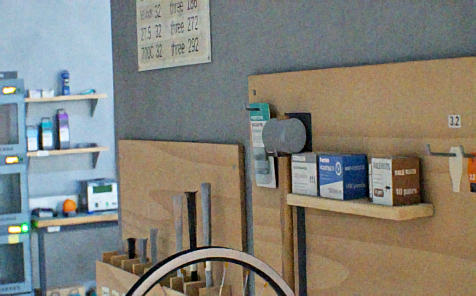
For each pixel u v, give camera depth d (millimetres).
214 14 2342
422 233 1633
